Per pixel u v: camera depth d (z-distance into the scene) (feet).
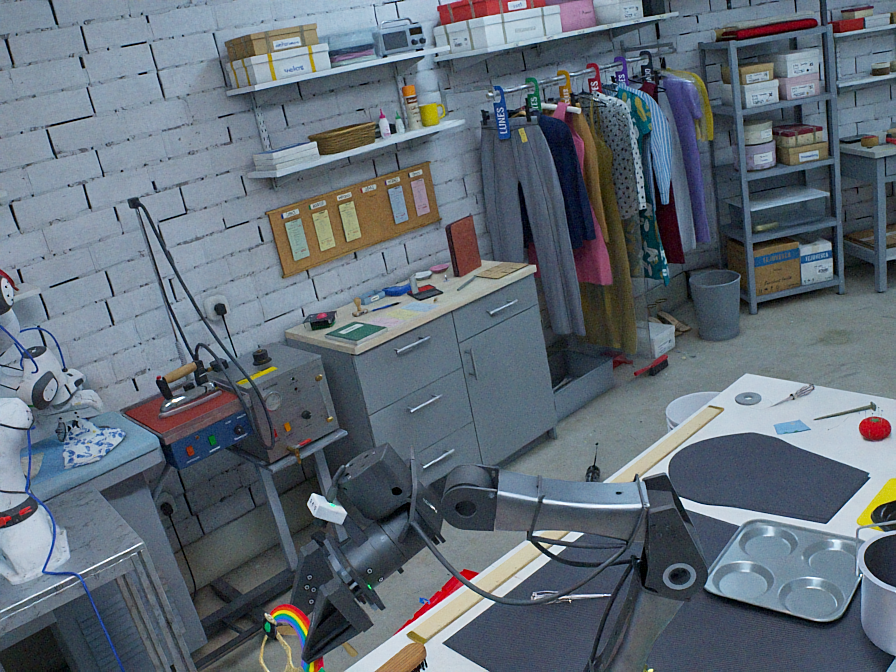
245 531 11.115
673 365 14.677
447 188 12.755
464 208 13.051
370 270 11.990
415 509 3.129
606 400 13.867
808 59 14.822
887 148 15.025
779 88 15.222
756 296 16.205
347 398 10.512
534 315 12.088
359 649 9.081
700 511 5.355
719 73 16.177
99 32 8.984
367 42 10.629
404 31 11.191
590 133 12.213
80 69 8.903
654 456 6.085
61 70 8.767
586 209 11.918
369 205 11.759
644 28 15.496
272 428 9.164
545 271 12.458
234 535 11.008
